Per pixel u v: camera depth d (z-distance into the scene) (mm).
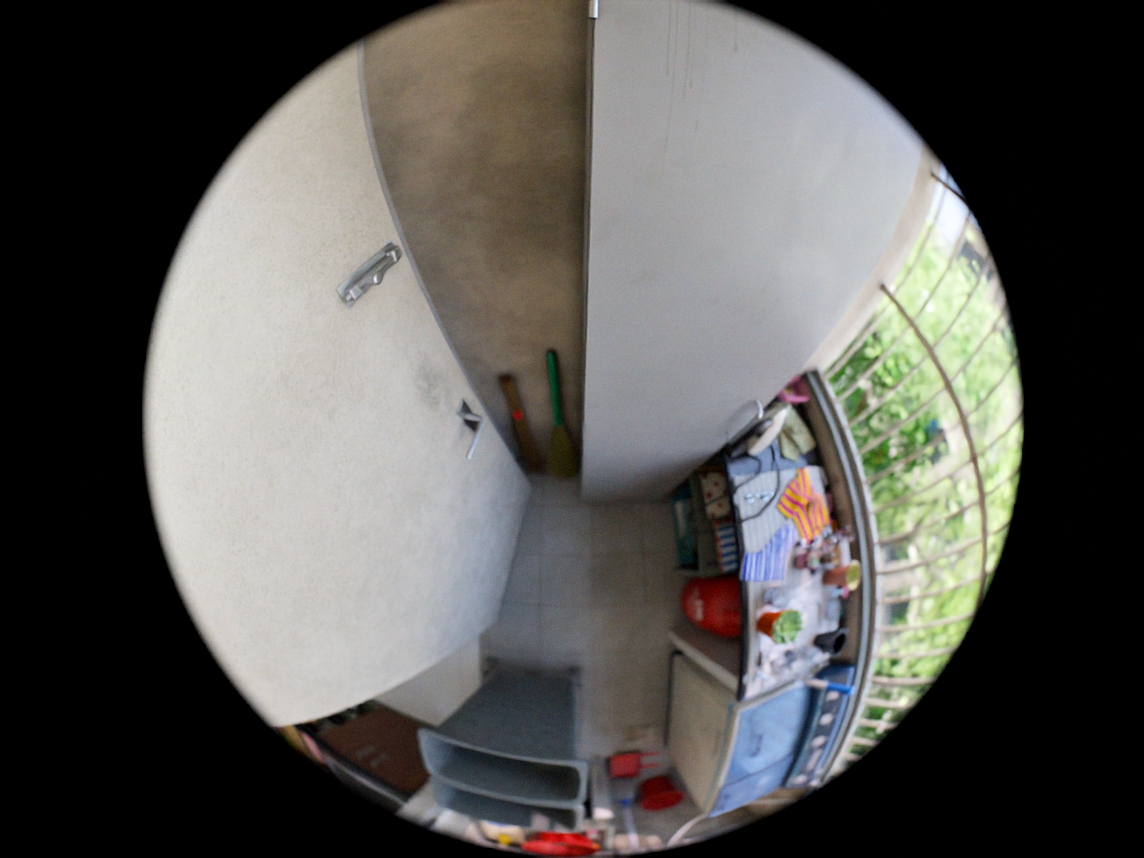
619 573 1310
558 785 235
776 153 121
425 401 478
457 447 637
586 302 344
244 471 116
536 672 905
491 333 735
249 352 114
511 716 496
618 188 192
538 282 591
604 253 260
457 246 481
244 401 116
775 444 789
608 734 757
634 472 954
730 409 558
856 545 502
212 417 71
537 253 520
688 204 199
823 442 757
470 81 156
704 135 129
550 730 446
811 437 800
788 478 711
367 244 236
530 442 1245
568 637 1119
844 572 436
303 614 156
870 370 540
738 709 374
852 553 515
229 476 92
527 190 387
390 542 395
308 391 212
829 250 197
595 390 497
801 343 355
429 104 176
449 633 619
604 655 1062
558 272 568
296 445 199
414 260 491
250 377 121
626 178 182
